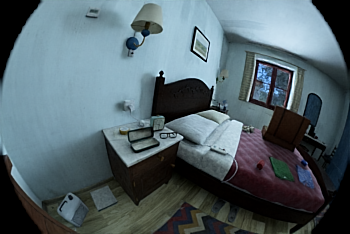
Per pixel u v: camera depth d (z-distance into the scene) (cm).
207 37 131.4
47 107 29.1
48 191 25.4
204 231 48.6
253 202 47.7
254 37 147.6
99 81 53.3
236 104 245.1
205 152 79.2
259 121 212.2
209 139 101.2
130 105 72.6
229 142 91.7
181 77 117.9
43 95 25.3
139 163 50.9
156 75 89.2
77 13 21.0
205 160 72.0
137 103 83.9
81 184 54.4
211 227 51.7
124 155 46.8
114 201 60.0
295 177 40.9
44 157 28.2
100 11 31.0
